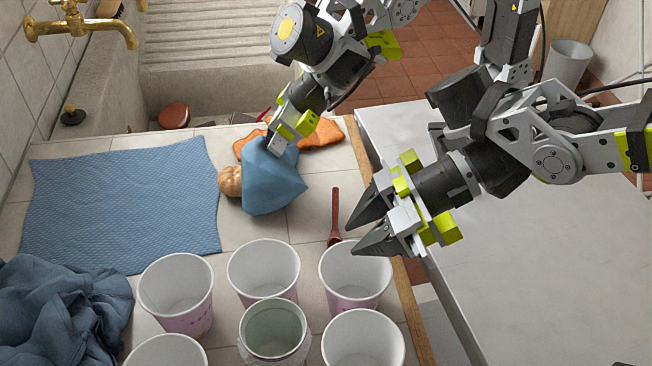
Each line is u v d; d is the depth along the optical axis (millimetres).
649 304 676
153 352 521
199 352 509
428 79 2725
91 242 711
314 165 844
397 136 941
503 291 690
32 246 703
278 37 552
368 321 551
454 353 1285
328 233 734
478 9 3066
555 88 488
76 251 699
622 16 2386
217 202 774
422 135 944
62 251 698
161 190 792
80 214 751
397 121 976
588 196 831
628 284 701
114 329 568
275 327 588
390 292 660
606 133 413
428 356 592
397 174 584
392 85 2674
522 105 474
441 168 537
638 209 811
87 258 690
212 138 892
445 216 523
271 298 547
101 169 826
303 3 529
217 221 747
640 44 1956
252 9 1527
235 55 1425
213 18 1493
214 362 584
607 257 736
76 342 511
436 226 519
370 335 564
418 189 537
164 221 744
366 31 552
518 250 744
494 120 474
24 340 552
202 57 1413
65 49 1094
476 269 717
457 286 695
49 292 557
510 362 612
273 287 654
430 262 480
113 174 817
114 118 1119
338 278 645
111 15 1266
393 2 548
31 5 936
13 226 731
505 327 648
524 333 642
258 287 654
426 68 2812
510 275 710
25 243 706
